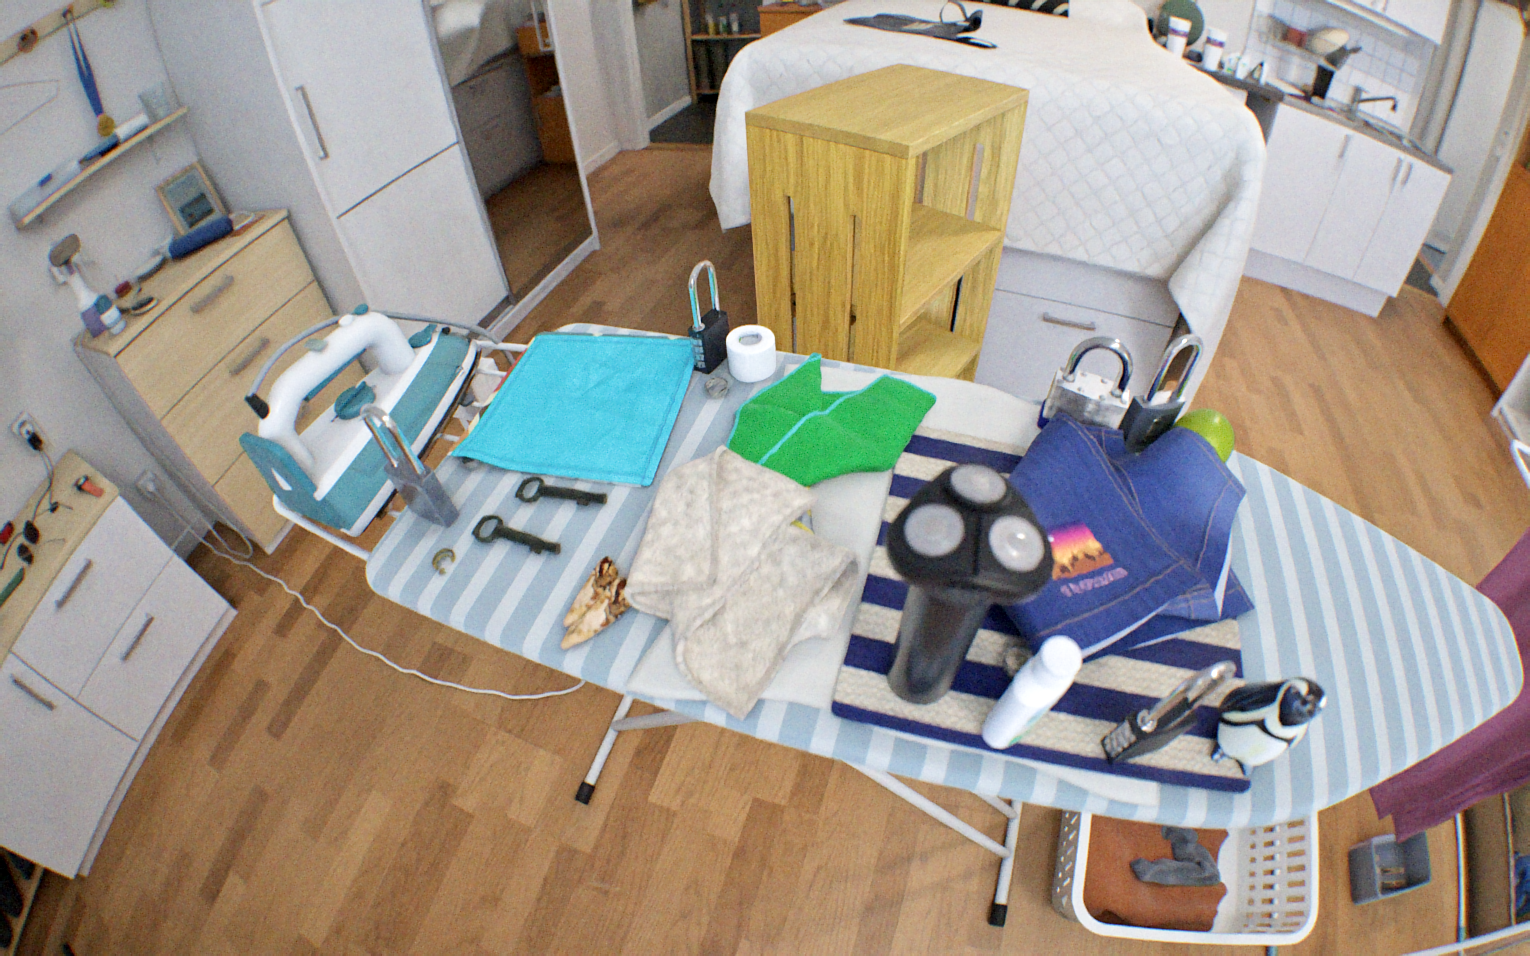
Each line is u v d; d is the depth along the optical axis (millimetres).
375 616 1416
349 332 466
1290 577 399
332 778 1122
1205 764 311
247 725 1186
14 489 912
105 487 961
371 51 1296
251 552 1523
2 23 472
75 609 871
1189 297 1157
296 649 1341
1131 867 944
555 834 1078
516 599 421
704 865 1042
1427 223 1805
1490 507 1454
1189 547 412
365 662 1326
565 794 1134
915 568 240
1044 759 327
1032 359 1636
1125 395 470
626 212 2917
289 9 1007
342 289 1536
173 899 849
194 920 831
